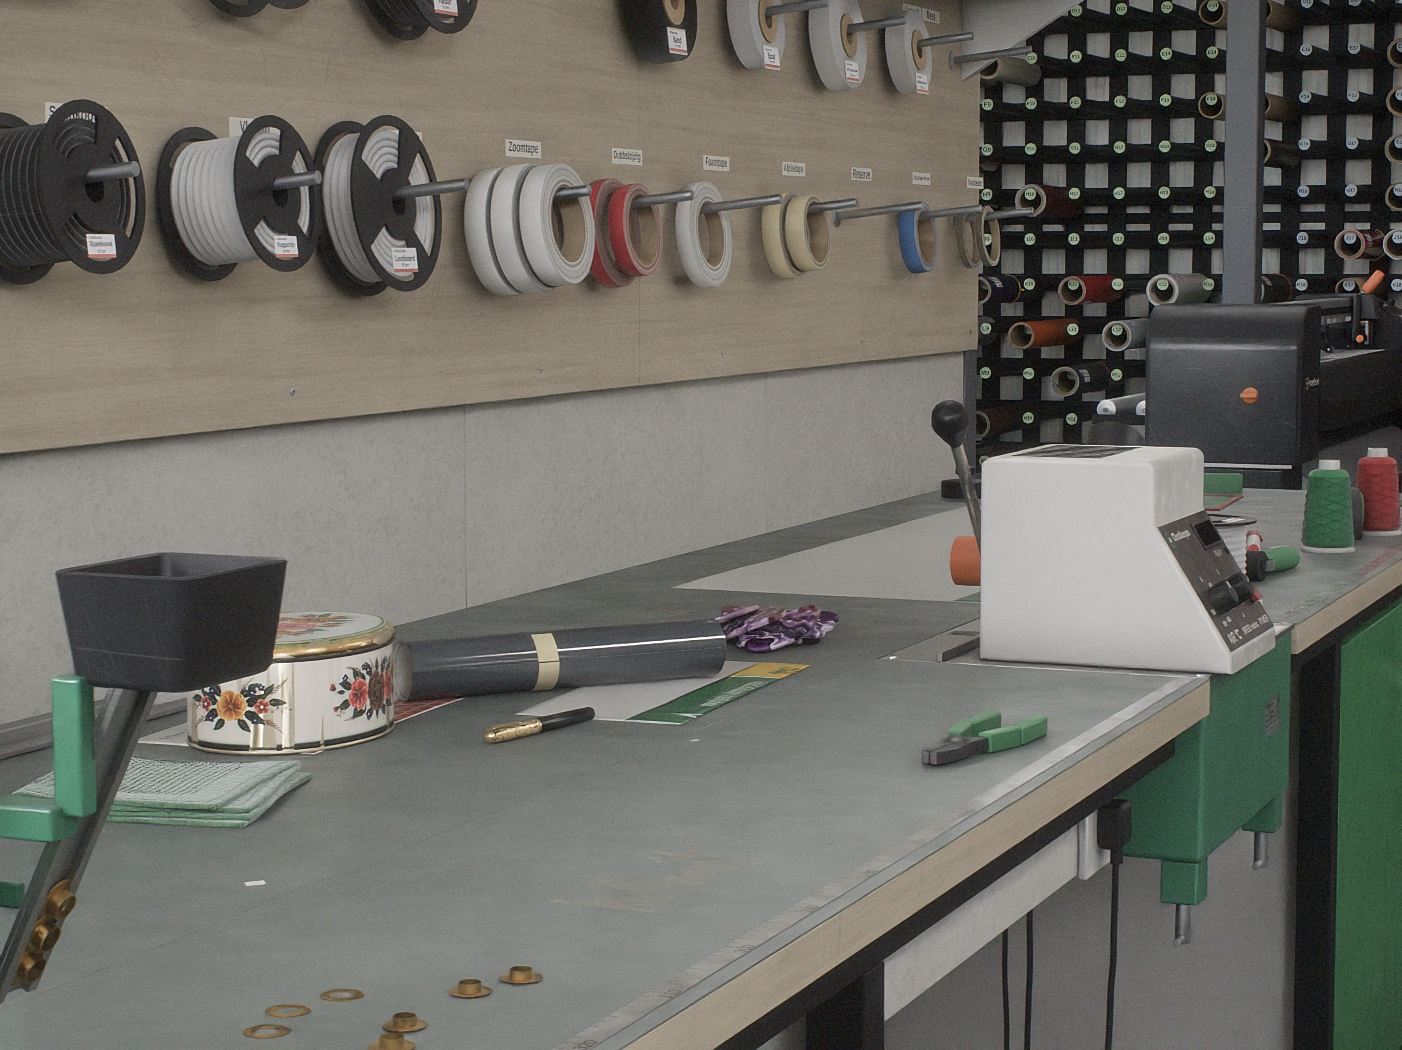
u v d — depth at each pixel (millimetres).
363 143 2592
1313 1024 3235
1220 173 9832
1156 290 9429
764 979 1485
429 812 1872
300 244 2410
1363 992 3451
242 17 2486
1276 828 2804
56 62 2238
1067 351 10081
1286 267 9736
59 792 1169
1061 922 3389
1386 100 8994
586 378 3171
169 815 1838
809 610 2675
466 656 2332
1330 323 6981
